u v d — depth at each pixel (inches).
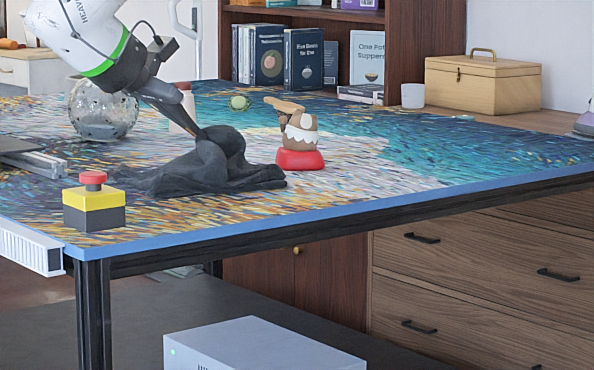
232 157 80.35
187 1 179.36
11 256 69.68
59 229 69.21
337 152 94.43
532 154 94.16
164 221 71.35
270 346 103.24
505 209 113.35
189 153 82.42
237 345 103.43
